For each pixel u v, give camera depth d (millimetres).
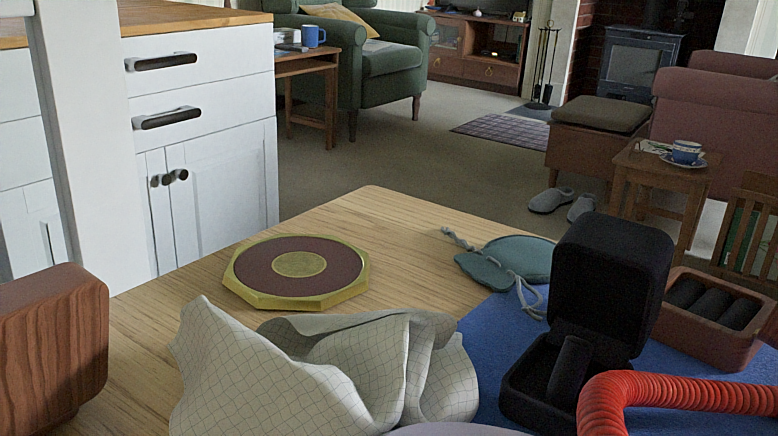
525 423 293
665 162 1973
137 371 326
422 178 2791
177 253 1536
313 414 253
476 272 435
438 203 2528
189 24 1393
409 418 273
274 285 400
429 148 3213
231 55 1523
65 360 249
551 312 336
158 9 1574
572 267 346
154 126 1337
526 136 3500
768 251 1883
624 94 4000
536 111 4087
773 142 2070
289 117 3179
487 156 3138
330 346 301
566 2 4002
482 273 434
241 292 396
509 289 416
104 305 255
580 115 2547
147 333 358
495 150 3240
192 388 268
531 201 2489
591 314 347
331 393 252
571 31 4041
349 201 556
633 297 332
